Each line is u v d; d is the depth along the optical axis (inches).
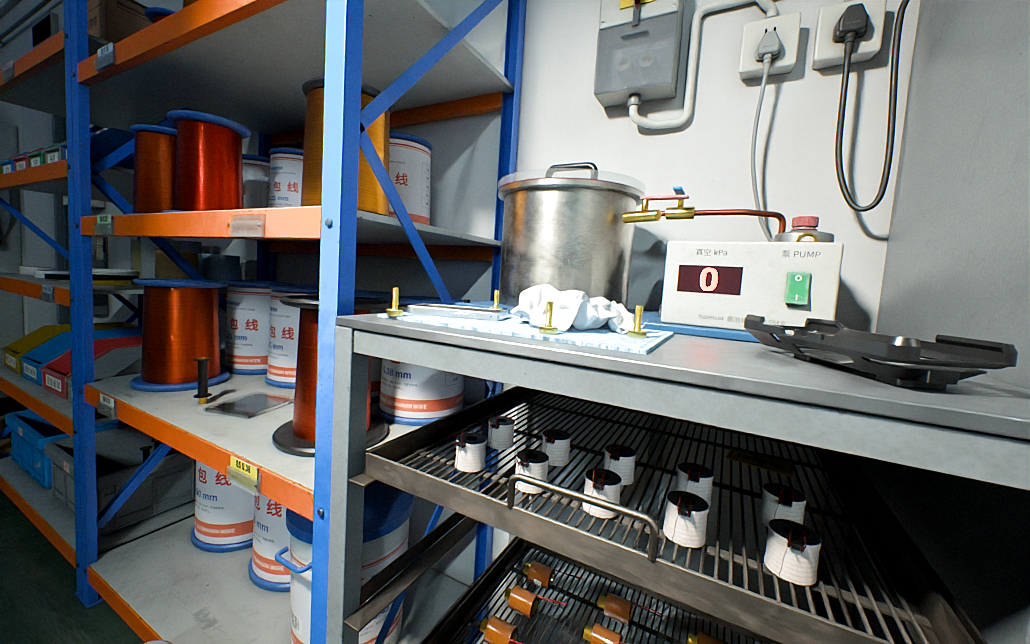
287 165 43.97
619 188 25.41
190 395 39.88
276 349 44.25
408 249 44.62
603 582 36.59
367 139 23.67
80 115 39.47
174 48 31.49
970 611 14.29
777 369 13.04
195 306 41.94
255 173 47.81
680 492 17.20
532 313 19.36
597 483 17.53
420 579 43.96
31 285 48.29
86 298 41.03
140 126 38.93
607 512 17.55
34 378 54.85
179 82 40.88
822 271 18.57
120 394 38.92
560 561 38.54
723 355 15.20
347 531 20.22
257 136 58.96
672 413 12.69
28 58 45.62
